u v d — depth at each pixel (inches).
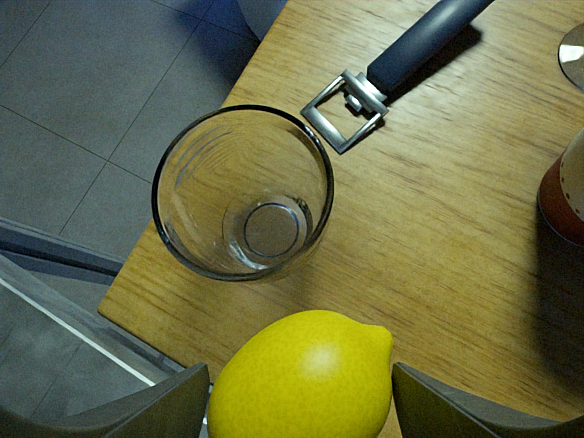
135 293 10.48
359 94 10.98
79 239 51.83
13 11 63.24
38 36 61.38
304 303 9.96
